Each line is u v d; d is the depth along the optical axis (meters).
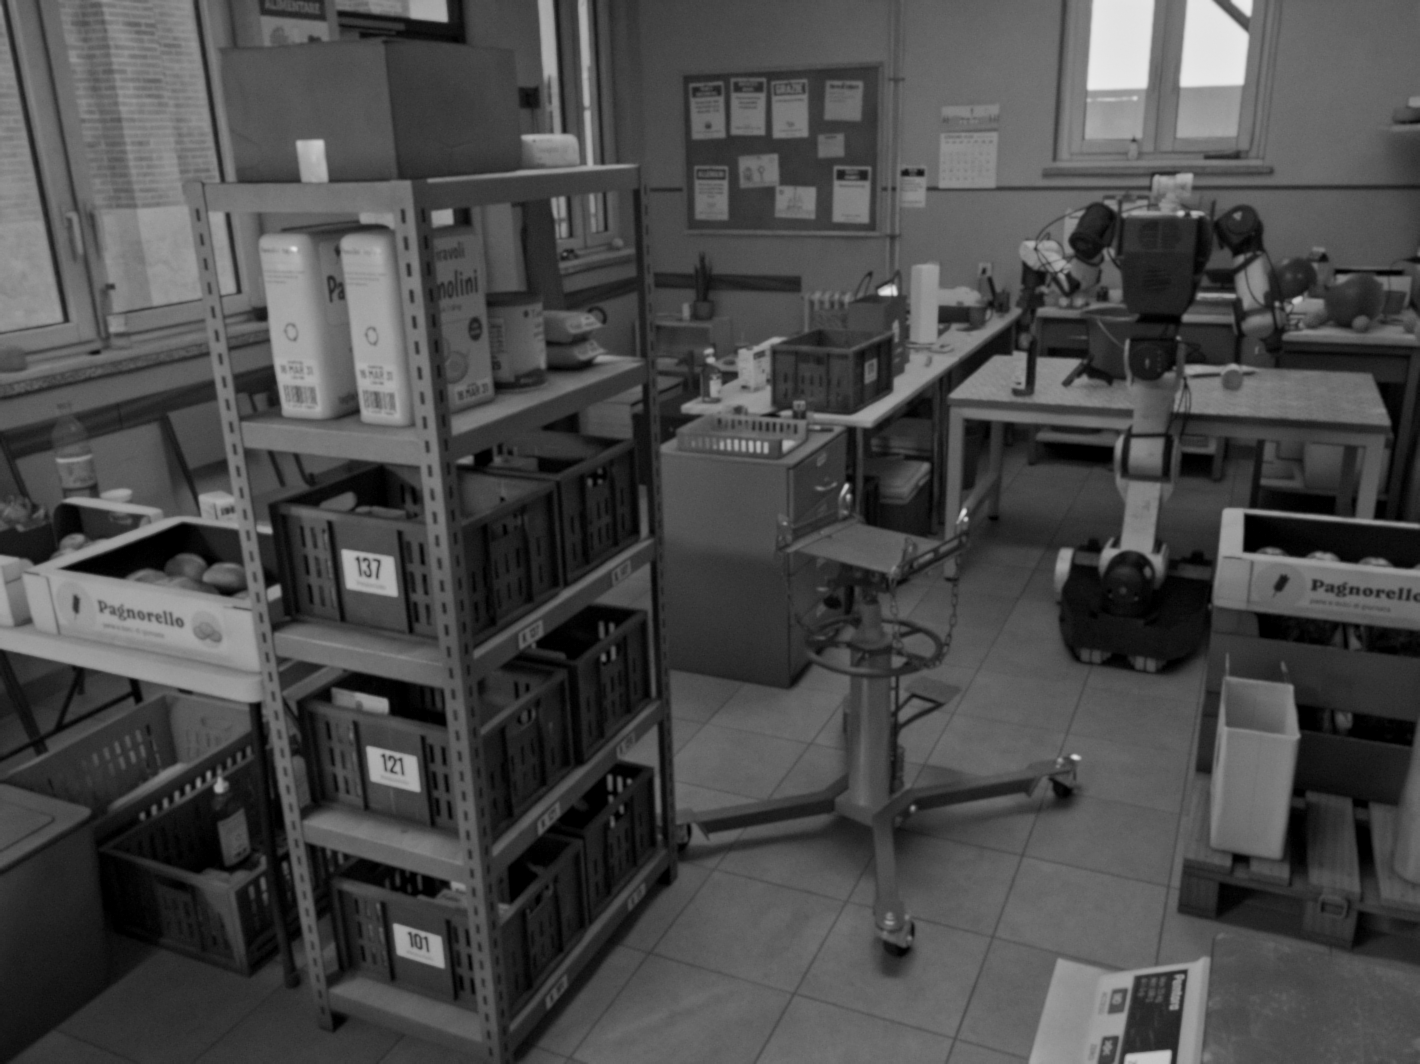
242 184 1.838
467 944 2.369
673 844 2.797
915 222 6.529
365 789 2.221
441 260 1.936
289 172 1.861
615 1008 2.423
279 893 2.486
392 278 1.851
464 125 1.938
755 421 3.843
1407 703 2.718
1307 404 4.158
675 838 2.804
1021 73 6.086
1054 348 6.353
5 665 3.184
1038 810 3.086
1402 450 4.790
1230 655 2.847
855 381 4.037
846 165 6.579
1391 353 4.709
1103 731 3.473
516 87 2.070
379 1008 2.297
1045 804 3.108
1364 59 5.474
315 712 2.215
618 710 2.537
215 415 4.296
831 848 2.942
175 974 2.554
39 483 3.756
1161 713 3.569
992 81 6.154
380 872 2.455
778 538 2.768
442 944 2.263
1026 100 6.115
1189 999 1.019
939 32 6.189
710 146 6.867
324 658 2.071
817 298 6.732
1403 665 2.696
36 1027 2.367
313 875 2.703
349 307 1.904
